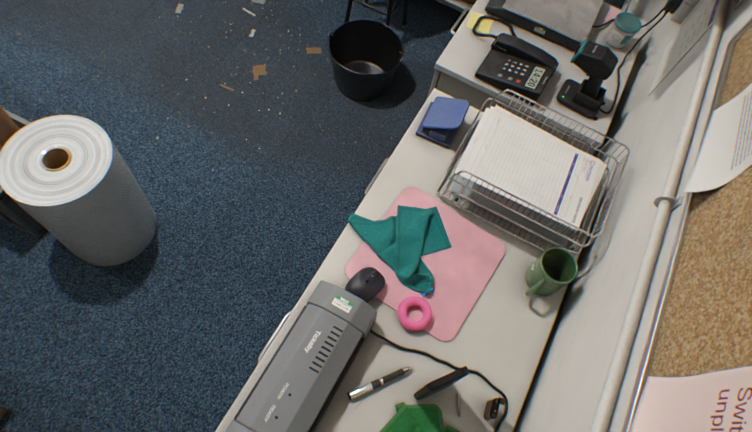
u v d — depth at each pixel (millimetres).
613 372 720
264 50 2483
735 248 605
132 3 2528
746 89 797
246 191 2136
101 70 2331
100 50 2380
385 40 2378
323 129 2314
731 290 570
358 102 2403
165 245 1995
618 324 840
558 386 954
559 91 1524
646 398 599
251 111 2317
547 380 1027
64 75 2297
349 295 1003
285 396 909
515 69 1510
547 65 1514
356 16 2648
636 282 794
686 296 655
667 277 718
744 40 909
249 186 2148
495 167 1154
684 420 531
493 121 1212
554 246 1196
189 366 1806
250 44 2491
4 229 1954
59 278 1894
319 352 949
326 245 2067
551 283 1064
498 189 1129
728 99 845
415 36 2629
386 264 1128
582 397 829
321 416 942
